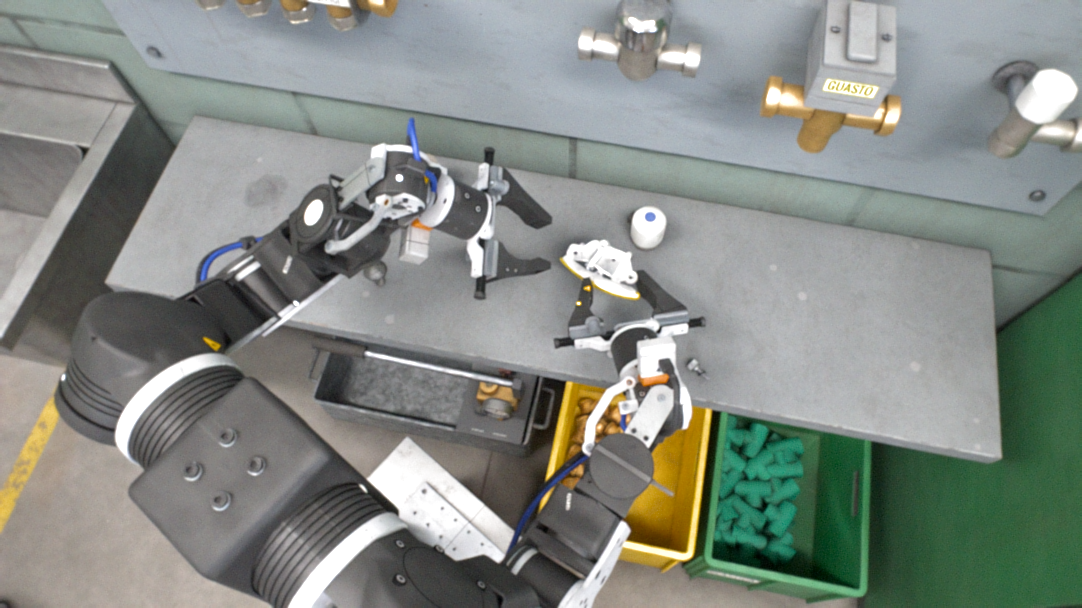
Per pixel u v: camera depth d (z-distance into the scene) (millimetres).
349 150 1088
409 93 936
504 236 1022
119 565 1626
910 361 938
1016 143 686
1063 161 803
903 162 859
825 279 990
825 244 1014
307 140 1096
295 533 484
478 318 967
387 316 969
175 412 521
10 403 1792
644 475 698
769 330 958
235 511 472
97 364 532
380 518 509
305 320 967
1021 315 1145
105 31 981
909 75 742
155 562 1629
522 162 1056
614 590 1601
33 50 1046
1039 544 971
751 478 1622
